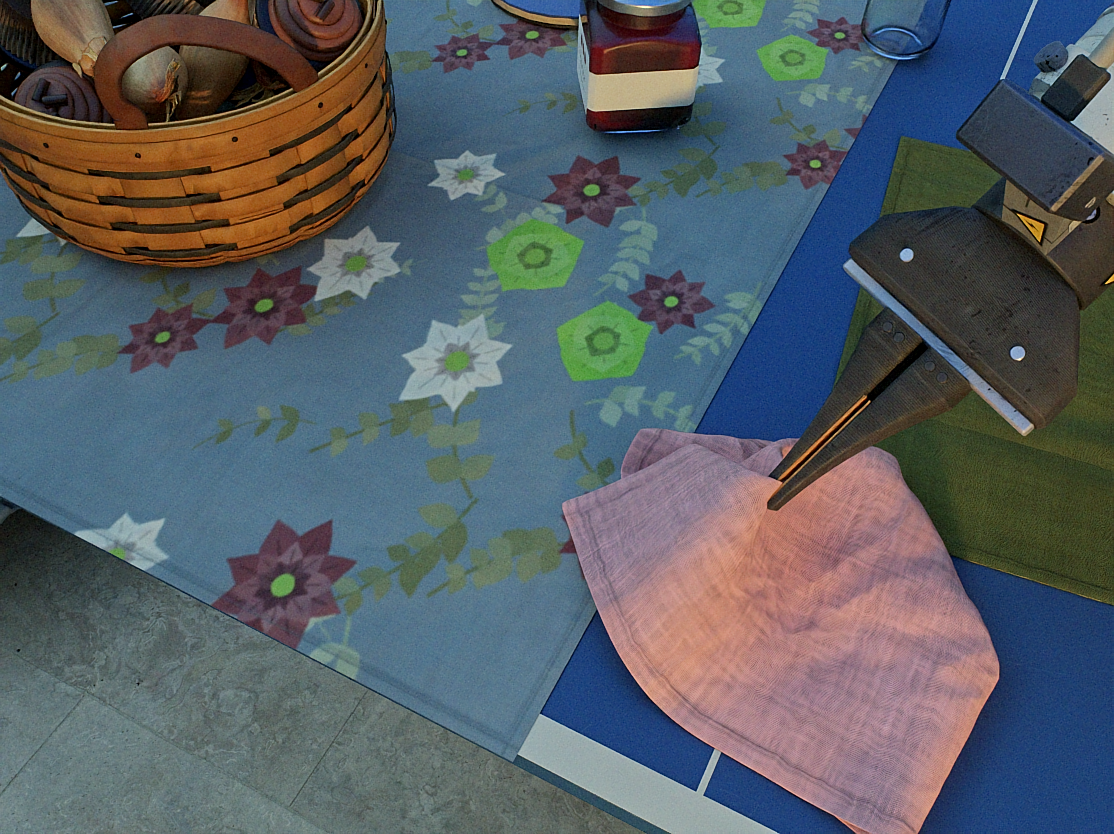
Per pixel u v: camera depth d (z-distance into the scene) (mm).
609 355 582
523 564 495
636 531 479
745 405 563
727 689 454
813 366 582
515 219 654
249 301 602
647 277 623
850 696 450
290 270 619
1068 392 402
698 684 452
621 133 713
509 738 441
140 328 586
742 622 463
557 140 706
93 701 1241
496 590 486
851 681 453
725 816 423
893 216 437
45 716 1228
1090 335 601
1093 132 381
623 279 622
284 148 571
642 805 425
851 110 737
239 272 617
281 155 571
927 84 762
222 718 1232
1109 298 621
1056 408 406
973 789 433
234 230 586
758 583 475
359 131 610
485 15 805
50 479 520
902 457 541
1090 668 470
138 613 1316
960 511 521
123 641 1291
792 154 703
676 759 438
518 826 1162
